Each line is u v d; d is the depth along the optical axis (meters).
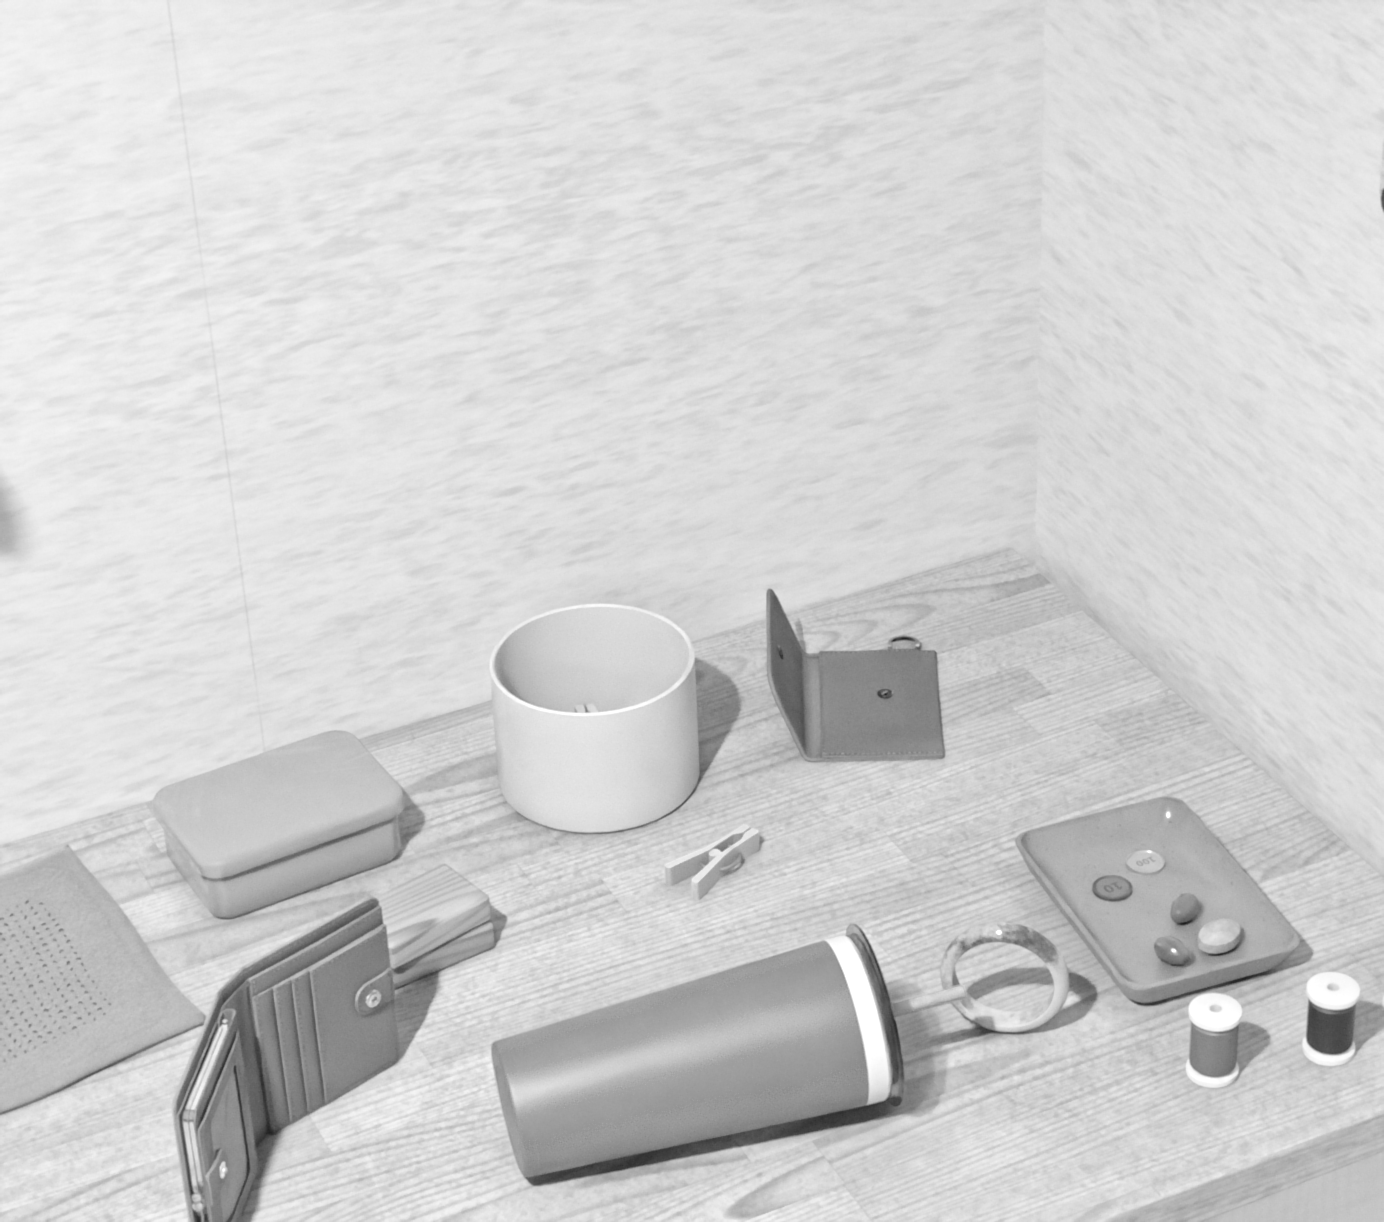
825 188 2.067
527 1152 1.707
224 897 1.931
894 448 2.187
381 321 1.969
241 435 1.962
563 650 2.070
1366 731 1.956
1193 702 2.137
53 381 1.891
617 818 1.996
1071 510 2.220
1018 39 2.080
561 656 2.072
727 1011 1.723
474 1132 1.777
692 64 1.983
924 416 2.185
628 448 2.091
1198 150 1.957
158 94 1.839
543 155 1.966
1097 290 2.110
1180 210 1.993
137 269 1.882
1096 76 2.042
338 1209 1.730
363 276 1.949
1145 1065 1.804
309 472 1.995
